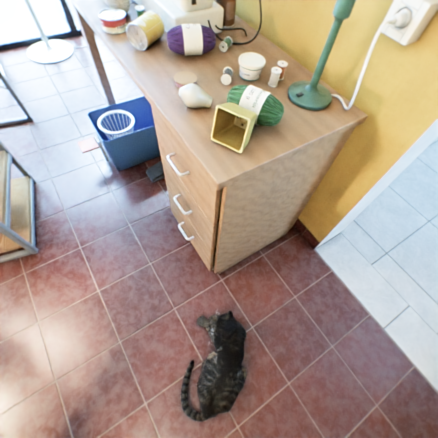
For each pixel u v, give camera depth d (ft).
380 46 2.257
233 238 3.165
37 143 5.248
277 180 2.541
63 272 3.964
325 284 4.179
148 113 5.308
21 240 3.717
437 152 6.024
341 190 3.378
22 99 5.880
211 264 3.694
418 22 1.848
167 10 2.734
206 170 1.976
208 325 3.631
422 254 4.600
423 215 5.047
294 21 2.852
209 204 2.460
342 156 3.123
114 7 2.958
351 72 2.574
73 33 7.331
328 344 3.725
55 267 3.994
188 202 3.117
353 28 2.376
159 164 4.974
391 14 1.960
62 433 3.022
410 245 4.676
